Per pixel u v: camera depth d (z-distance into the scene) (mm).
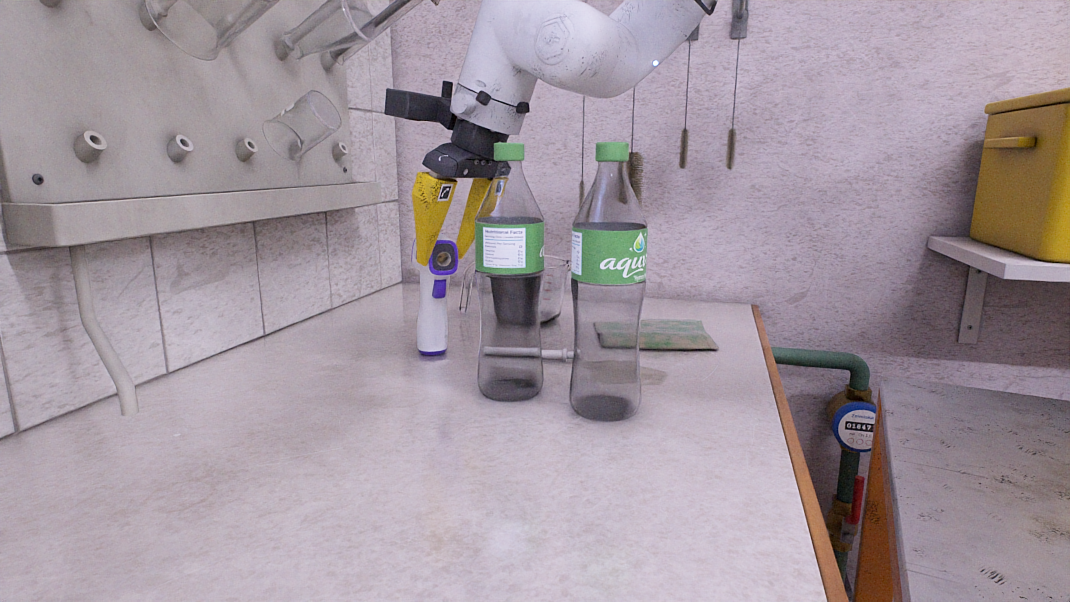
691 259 1028
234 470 470
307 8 842
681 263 1033
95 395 596
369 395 618
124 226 546
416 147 1116
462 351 758
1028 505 469
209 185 696
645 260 543
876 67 902
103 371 603
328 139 905
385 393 623
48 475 463
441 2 1050
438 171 604
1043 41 845
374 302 1011
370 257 1064
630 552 374
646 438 526
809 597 337
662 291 1052
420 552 373
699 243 1019
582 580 349
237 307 769
